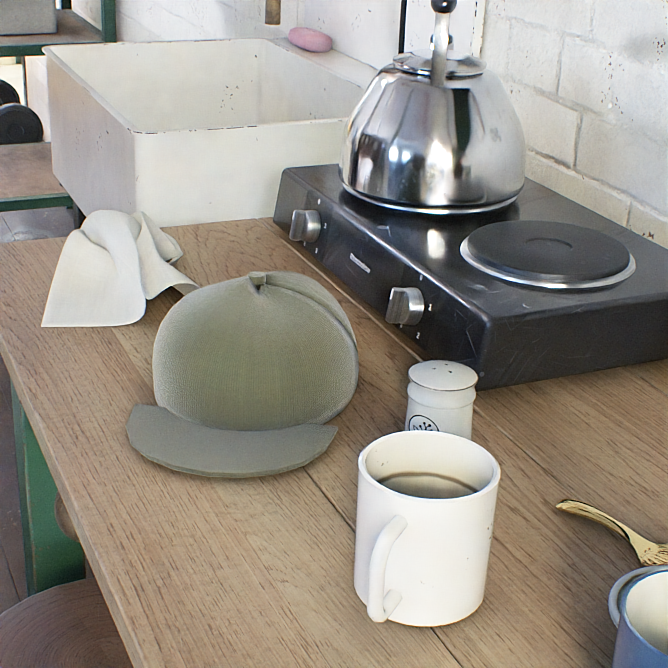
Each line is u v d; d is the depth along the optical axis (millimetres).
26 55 3004
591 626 711
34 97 4562
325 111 1783
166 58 1926
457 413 841
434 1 1130
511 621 712
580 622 714
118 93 1916
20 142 4227
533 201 1245
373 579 651
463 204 1174
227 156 1438
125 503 815
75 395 959
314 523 801
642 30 1232
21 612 1158
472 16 1504
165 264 1106
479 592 711
